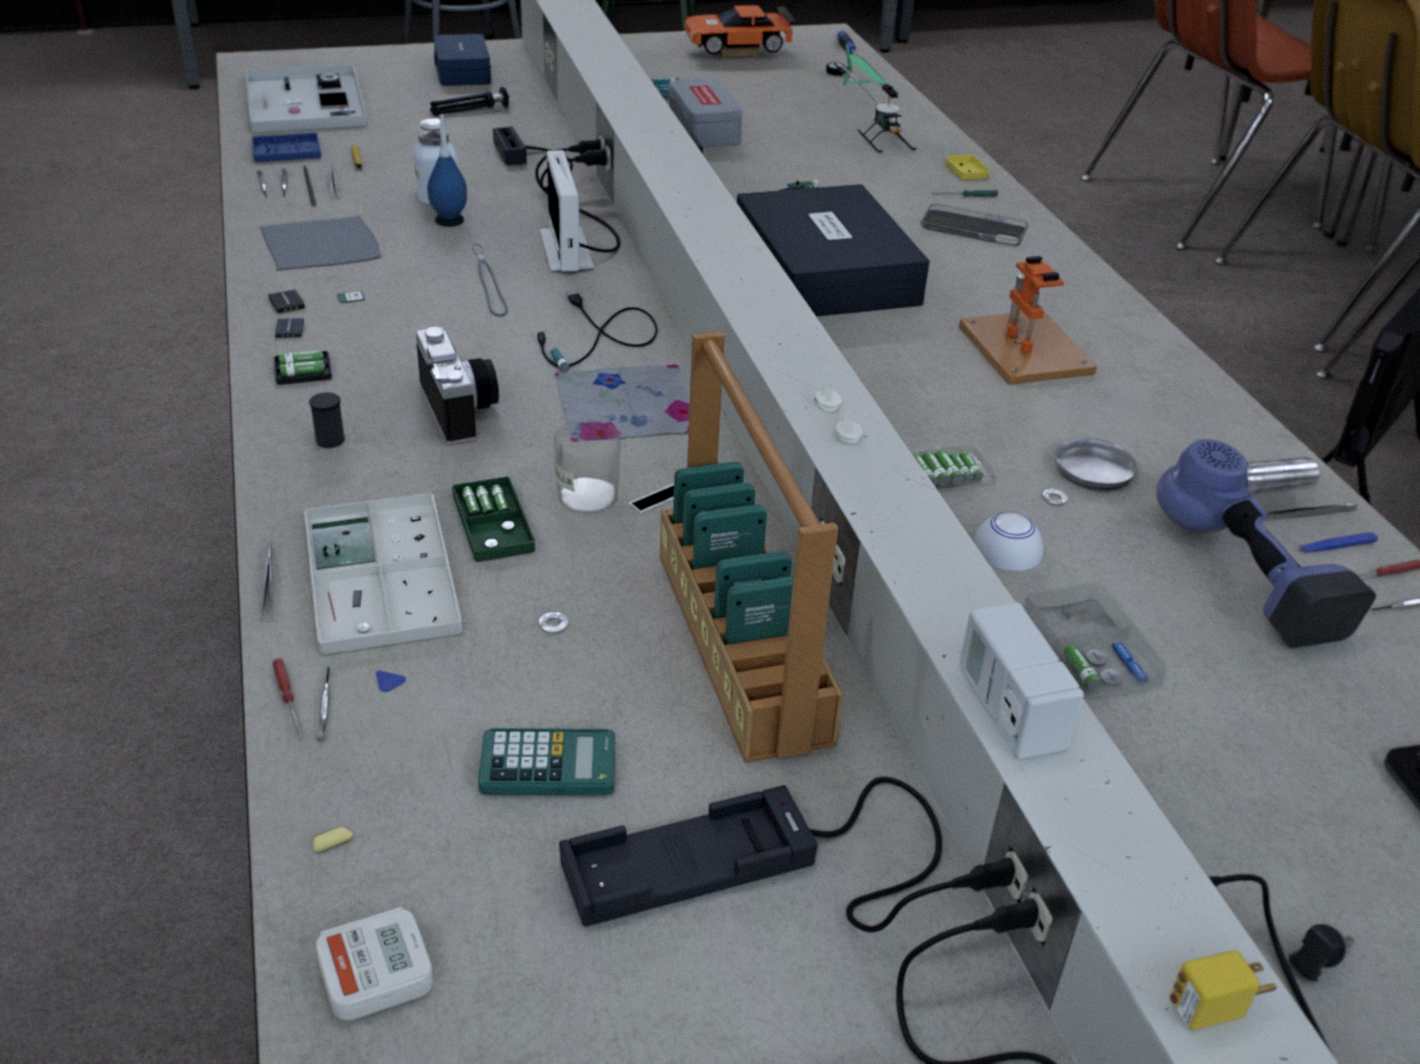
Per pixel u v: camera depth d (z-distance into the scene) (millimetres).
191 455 2850
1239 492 1456
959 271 1978
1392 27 3097
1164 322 1887
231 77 2433
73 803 2121
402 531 1446
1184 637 1375
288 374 1662
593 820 1156
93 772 2172
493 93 2432
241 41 4776
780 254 1846
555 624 1346
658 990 1032
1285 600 1349
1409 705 1313
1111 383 1754
